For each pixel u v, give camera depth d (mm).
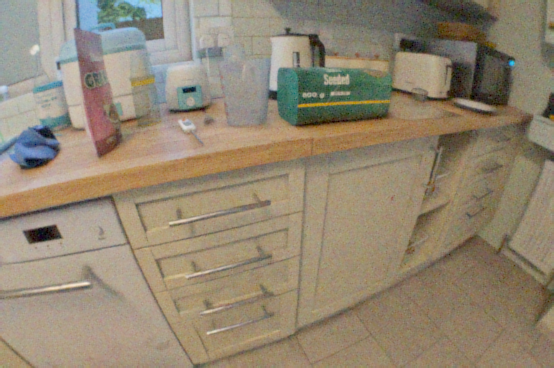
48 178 357
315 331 1010
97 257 454
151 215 466
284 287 704
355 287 923
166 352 670
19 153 366
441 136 983
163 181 419
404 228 858
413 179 765
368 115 601
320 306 886
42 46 719
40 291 368
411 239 1222
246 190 524
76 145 509
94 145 424
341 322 1043
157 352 656
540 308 855
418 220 1192
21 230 357
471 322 925
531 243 1023
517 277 1090
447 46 1007
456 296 1080
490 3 1002
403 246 917
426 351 852
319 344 952
